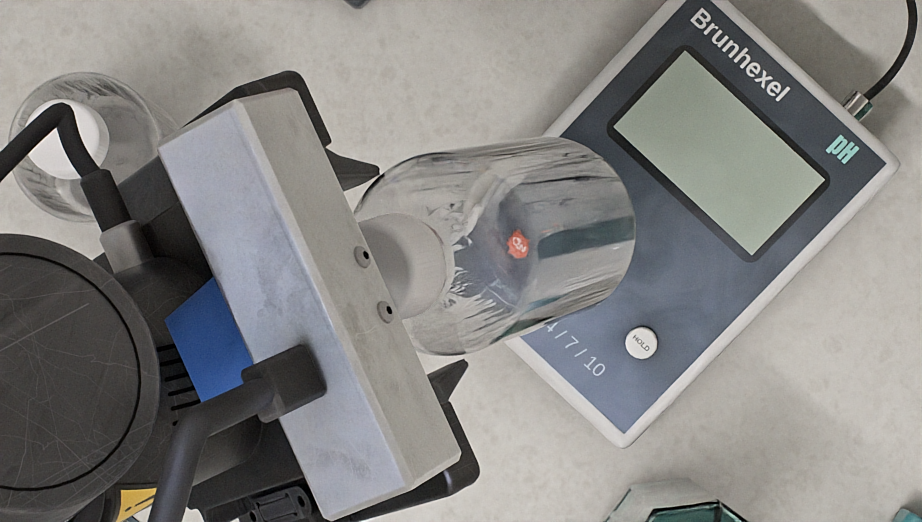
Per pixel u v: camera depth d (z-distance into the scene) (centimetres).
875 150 81.9
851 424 87.9
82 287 39.1
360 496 41.3
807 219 82.4
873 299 88.0
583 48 88.3
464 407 87.9
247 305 41.7
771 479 87.8
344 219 42.5
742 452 87.8
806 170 82.2
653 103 82.7
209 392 45.0
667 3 82.5
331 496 41.7
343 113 88.3
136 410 38.7
